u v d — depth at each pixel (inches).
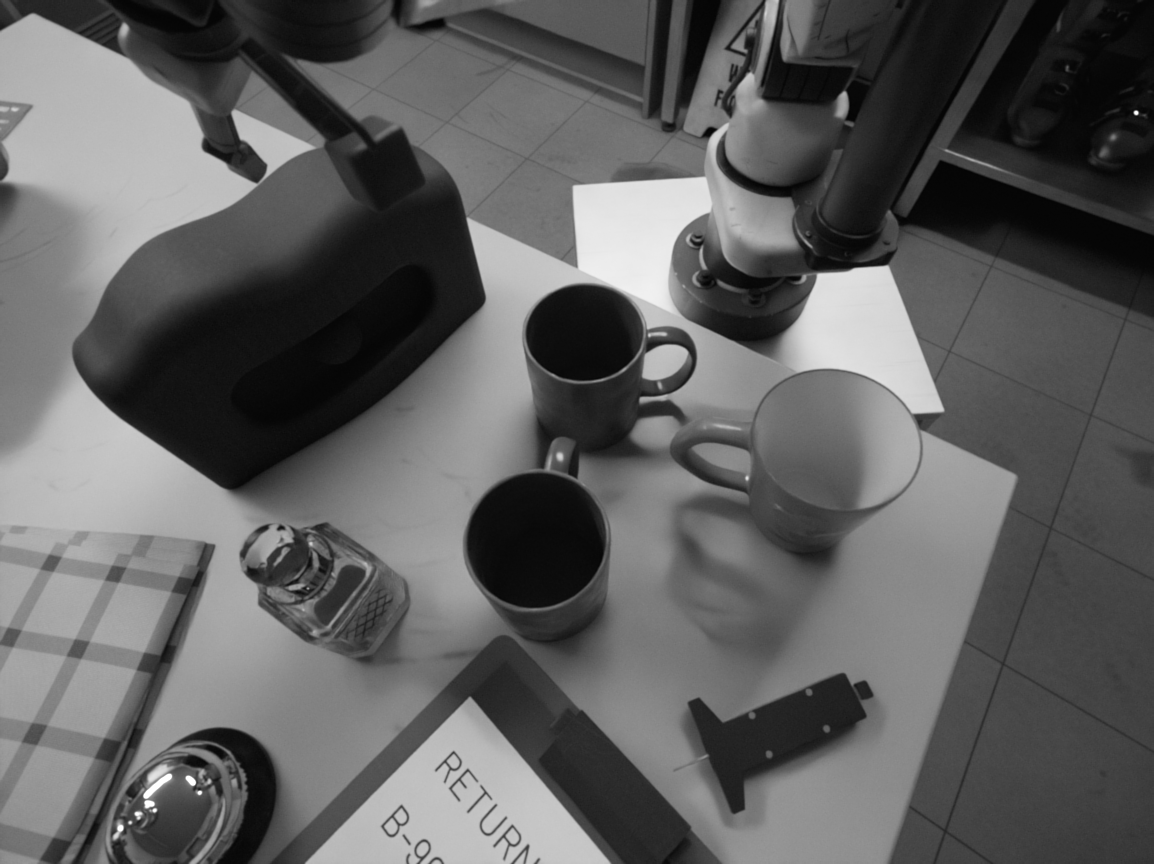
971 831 37.34
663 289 29.26
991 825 37.45
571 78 73.52
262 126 25.55
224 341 13.85
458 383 19.27
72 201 23.78
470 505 17.36
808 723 13.96
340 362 17.02
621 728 14.57
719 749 13.77
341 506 17.47
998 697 40.71
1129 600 43.32
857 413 14.54
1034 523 46.14
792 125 20.33
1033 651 41.96
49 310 21.25
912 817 37.76
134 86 27.10
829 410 14.96
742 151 21.36
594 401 15.33
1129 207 48.84
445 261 17.75
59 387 19.73
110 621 15.86
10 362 20.25
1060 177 50.68
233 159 11.30
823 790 13.82
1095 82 56.07
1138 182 50.07
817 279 29.23
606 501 17.27
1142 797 37.89
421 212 15.85
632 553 16.55
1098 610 43.07
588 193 32.47
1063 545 45.29
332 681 15.28
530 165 66.57
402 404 18.99
